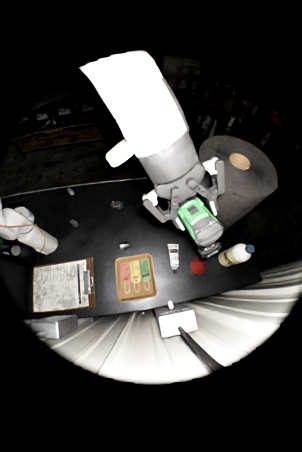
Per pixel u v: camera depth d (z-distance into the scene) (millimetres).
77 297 625
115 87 122
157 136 151
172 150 162
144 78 119
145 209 852
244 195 441
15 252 666
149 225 808
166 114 141
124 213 834
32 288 624
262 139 2433
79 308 606
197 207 270
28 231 540
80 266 688
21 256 689
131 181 940
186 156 172
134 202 870
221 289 675
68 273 670
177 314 264
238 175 477
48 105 2020
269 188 460
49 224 780
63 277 659
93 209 836
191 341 174
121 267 694
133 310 621
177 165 174
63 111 2115
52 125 2084
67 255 711
